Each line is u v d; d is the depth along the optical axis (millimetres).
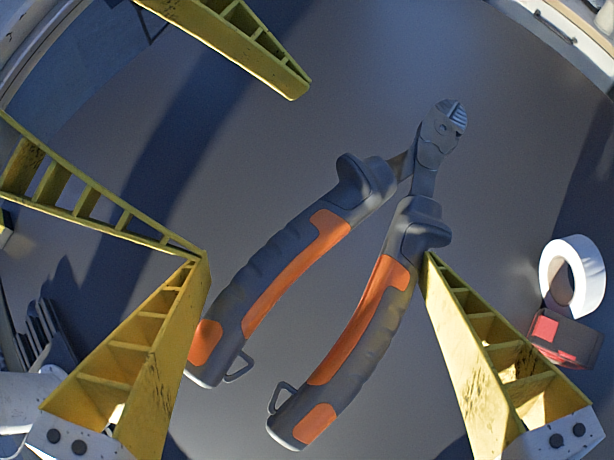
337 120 516
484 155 471
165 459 367
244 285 123
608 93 937
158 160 532
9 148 84
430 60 544
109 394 68
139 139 554
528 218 431
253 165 505
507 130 482
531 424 74
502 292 402
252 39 108
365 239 449
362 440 361
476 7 596
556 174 447
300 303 430
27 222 535
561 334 308
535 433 52
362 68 549
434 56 547
